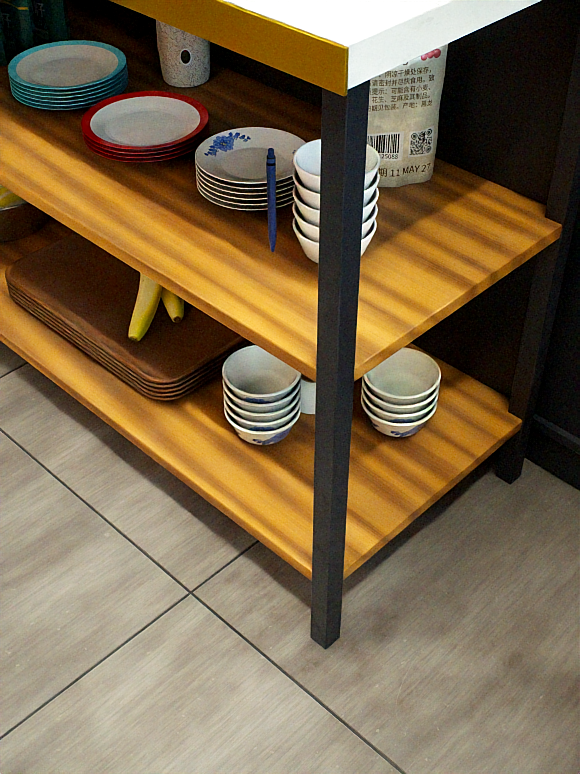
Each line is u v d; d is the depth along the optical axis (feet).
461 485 5.266
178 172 4.567
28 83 4.898
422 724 4.231
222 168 4.290
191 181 4.505
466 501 5.181
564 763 4.095
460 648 4.514
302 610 4.672
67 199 4.392
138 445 4.899
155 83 5.275
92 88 4.890
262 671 4.427
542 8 3.912
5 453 5.448
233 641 4.544
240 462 4.750
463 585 4.778
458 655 4.486
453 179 4.515
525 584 4.781
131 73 5.370
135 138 4.634
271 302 3.821
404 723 4.235
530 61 4.066
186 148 4.559
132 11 5.618
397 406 4.618
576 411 4.991
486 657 4.477
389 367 4.868
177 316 5.300
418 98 4.222
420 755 4.125
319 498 3.915
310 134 4.840
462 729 4.213
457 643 4.534
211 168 4.249
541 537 4.998
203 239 4.149
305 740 4.177
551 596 4.727
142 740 4.178
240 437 4.795
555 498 5.195
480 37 4.181
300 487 4.628
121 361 5.033
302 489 4.619
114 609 4.677
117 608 4.681
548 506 5.153
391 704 4.303
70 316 5.385
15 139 4.812
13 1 5.377
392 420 4.707
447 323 5.152
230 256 4.055
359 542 4.382
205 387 5.153
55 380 5.253
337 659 4.473
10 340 5.447
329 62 2.682
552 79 4.034
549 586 4.771
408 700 4.317
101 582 4.795
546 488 5.248
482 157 4.478
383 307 3.796
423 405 4.664
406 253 4.069
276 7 2.825
